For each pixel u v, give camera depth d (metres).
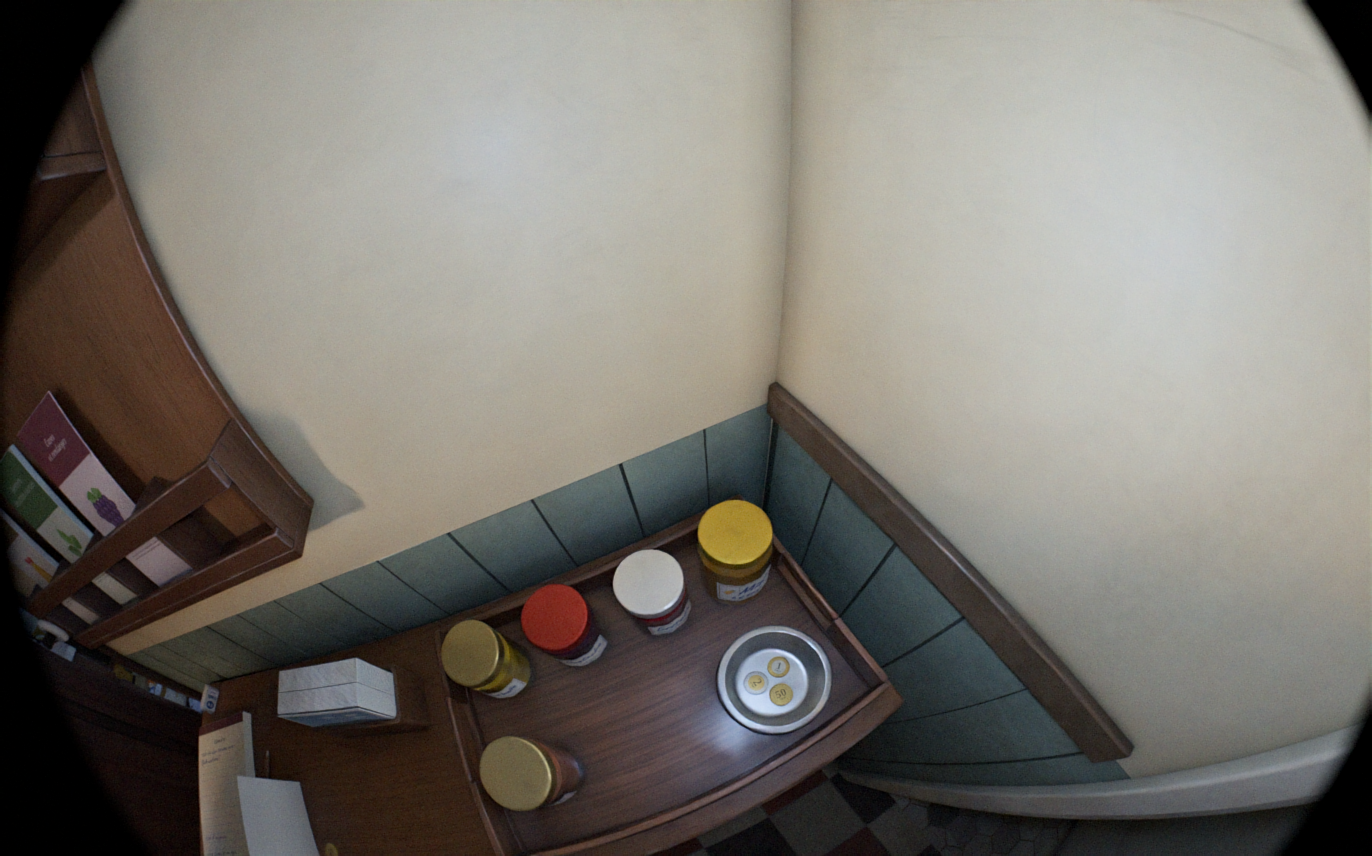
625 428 0.343
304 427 0.173
